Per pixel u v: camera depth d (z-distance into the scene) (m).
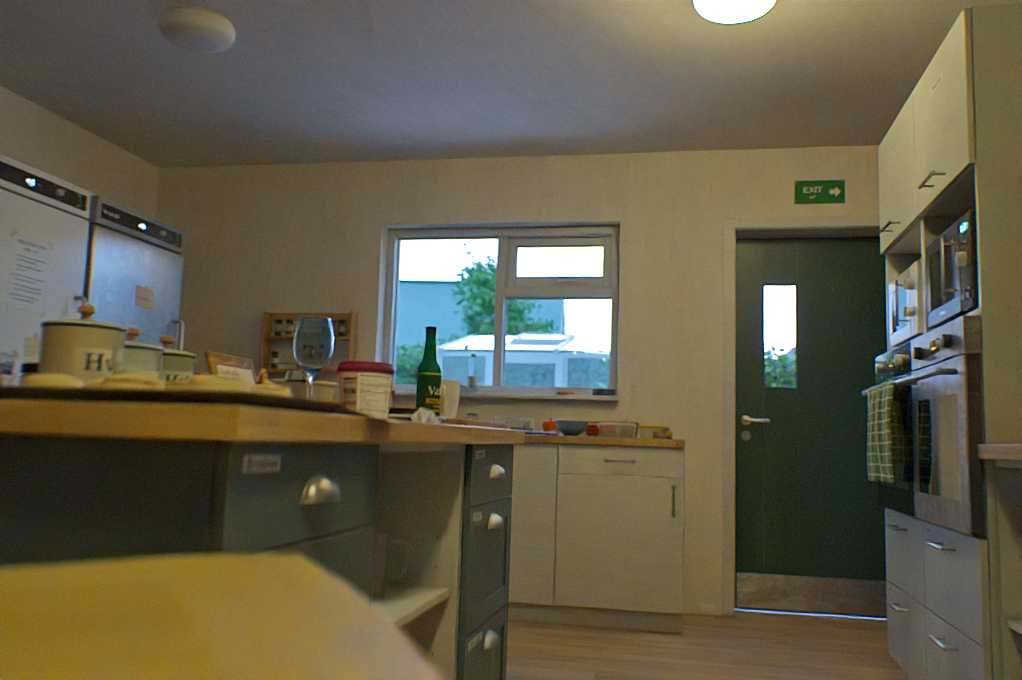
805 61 3.738
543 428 4.676
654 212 4.924
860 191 4.724
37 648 0.488
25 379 1.116
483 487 2.163
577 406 4.871
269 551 1.080
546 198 5.055
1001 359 2.360
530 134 4.738
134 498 0.999
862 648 3.932
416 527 2.038
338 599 0.661
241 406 0.962
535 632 4.047
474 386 4.979
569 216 5.015
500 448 2.349
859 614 4.629
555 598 4.192
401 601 1.811
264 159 5.320
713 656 3.694
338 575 1.286
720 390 4.734
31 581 0.695
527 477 4.290
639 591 4.122
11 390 1.059
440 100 4.300
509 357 8.610
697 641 3.967
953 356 2.483
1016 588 2.266
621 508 4.185
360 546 1.369
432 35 3.607
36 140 4.526
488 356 8.652
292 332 5.194
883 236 3.545
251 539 1.032
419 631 2.006
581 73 3.932
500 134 4.753
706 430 4.722
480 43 3.666
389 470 2.067
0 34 3.725
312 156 5.233
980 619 2.309
